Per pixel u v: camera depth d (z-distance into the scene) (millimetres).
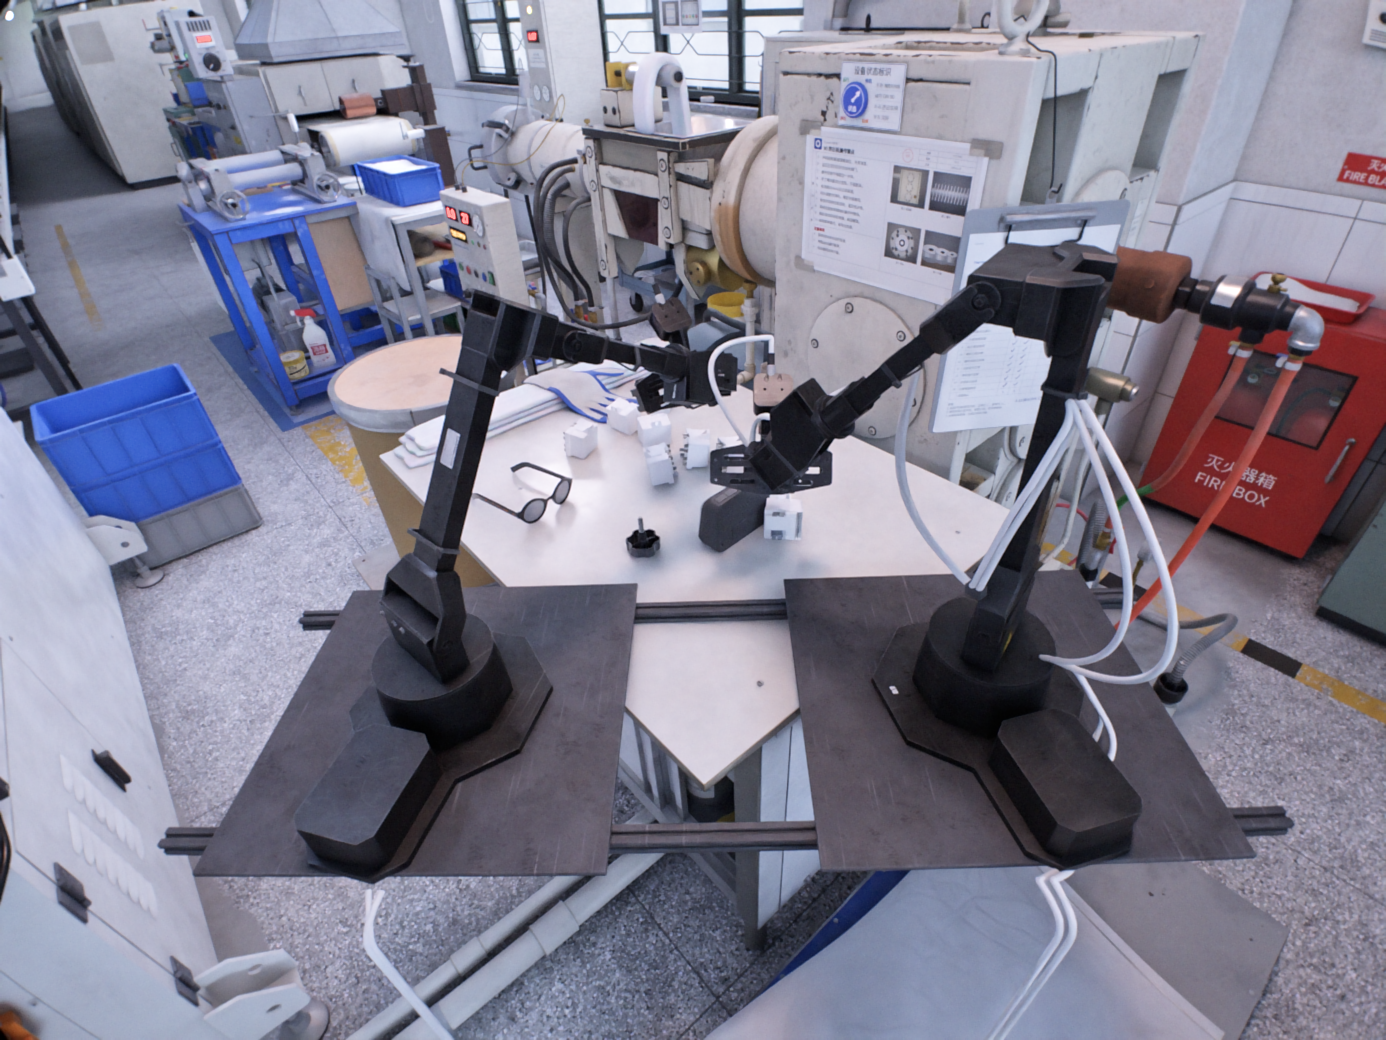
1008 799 633
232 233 2526
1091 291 461
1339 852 1306
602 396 1361
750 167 1398
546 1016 1159
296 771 699
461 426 626
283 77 2911
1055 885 566
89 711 1198
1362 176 1659
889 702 726
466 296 2078
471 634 729
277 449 2727
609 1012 1160
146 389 2175
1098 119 957
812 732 712
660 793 1238
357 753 650
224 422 2931
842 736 706
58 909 759
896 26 2373
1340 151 1673
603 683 775
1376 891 1241
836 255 1138
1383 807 1370
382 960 586
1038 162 1002
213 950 1142
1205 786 642
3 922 720
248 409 3018
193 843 646
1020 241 920
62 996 805
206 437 2102
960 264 932
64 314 4164
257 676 1791
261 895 1338
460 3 4505
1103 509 1557
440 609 640
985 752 673
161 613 1997
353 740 662
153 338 3760
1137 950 1107
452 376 623
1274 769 1454
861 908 1182
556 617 860
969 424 1088
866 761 682
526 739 716
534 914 1264
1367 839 1321
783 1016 985
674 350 812
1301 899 1243
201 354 3544
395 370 1631
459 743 708
